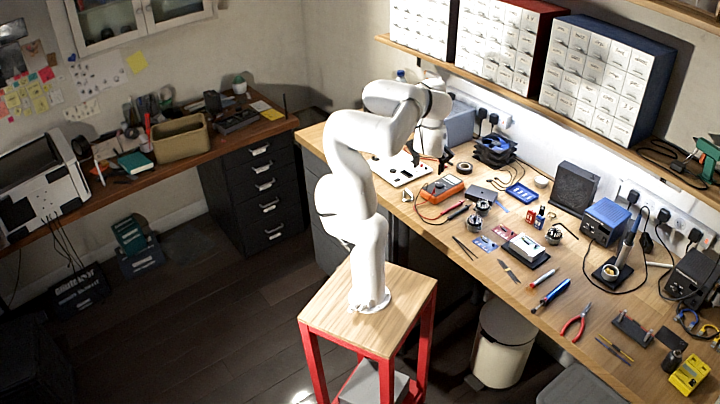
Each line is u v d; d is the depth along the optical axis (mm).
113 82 2065
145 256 2462
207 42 2297
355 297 1383
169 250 2656
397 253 1818
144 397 1960
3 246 1554
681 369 1112
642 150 1269
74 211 1716
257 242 2584
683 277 1270
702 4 1030
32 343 1620
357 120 985
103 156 2009
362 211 1130
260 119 2254
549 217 1574
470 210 1581
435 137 1421
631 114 1202
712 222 1315
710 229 1322
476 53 1518
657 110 1269
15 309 2265
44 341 1781
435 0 1543
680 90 1209
